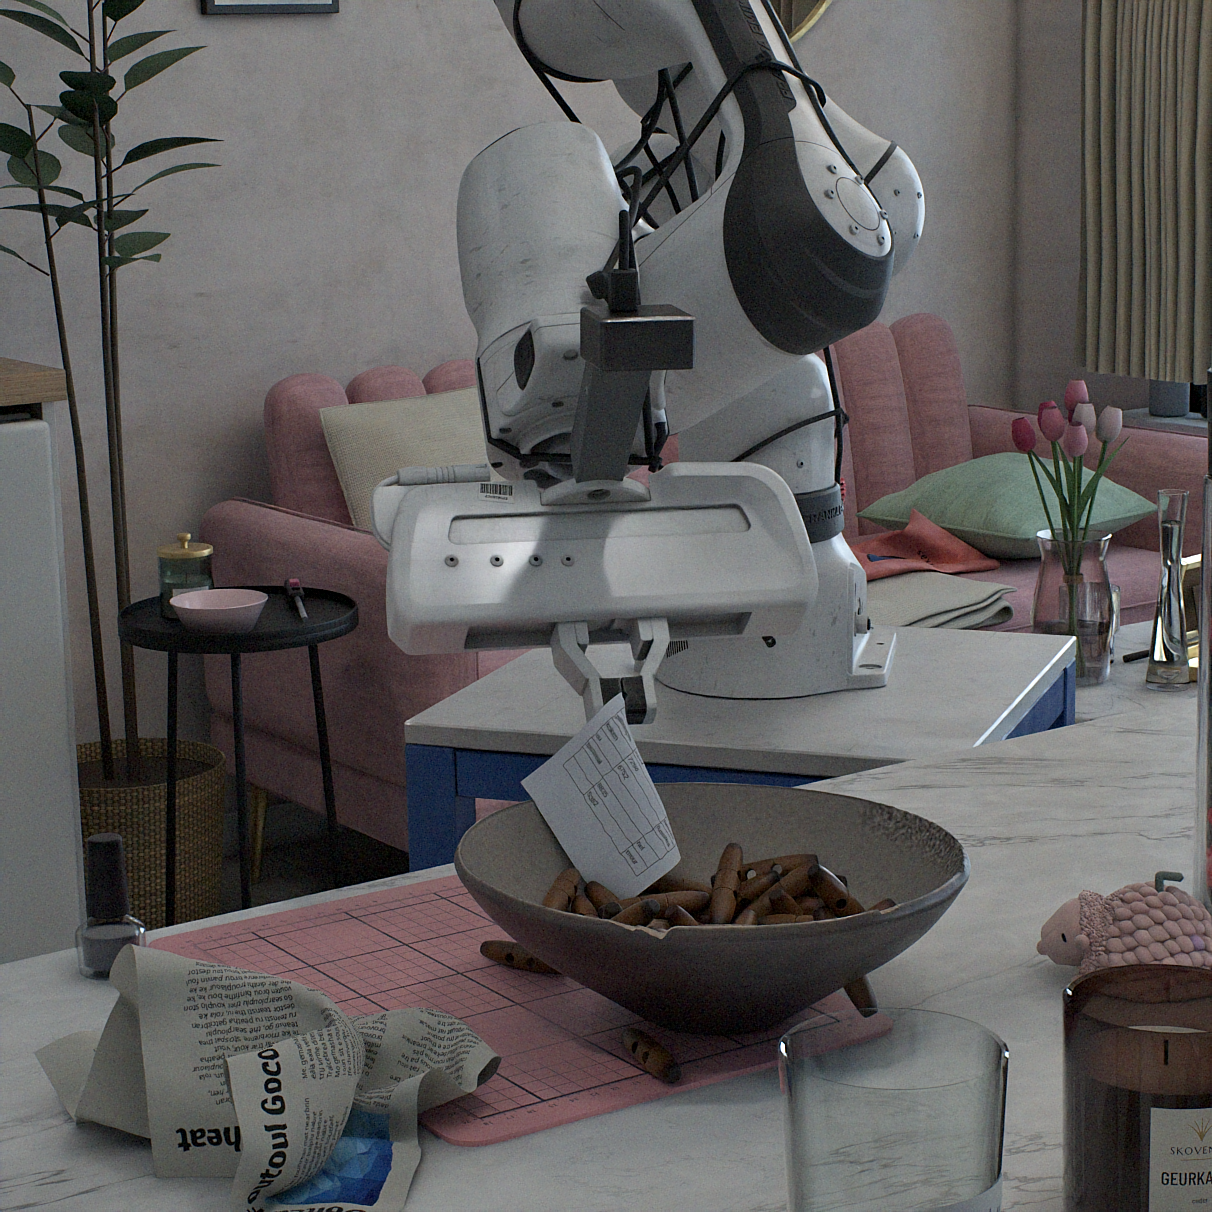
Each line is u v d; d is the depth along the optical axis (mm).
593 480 1250
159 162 4248
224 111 4299
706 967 1061
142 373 4287
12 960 3632
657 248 1350
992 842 1416
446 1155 1032
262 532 4108
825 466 1881
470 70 4551
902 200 1784
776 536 1266
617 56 1453
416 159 4517
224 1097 1013
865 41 5038
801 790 1250
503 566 1236
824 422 1874
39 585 3569
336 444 4189
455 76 4536
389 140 4481
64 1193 1006
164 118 4241
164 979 1021
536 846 1216
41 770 3612
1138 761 1567
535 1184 1004
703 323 1332
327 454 4251
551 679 1947
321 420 4199
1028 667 1952
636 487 1259
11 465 3519
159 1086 1010
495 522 1249
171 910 3873
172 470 4345
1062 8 5147
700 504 1269
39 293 4166
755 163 1314
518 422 1269
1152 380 4963
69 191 3804
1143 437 4772
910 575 4419
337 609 3763
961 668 1953
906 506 4624
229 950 1264
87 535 3980
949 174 5211
